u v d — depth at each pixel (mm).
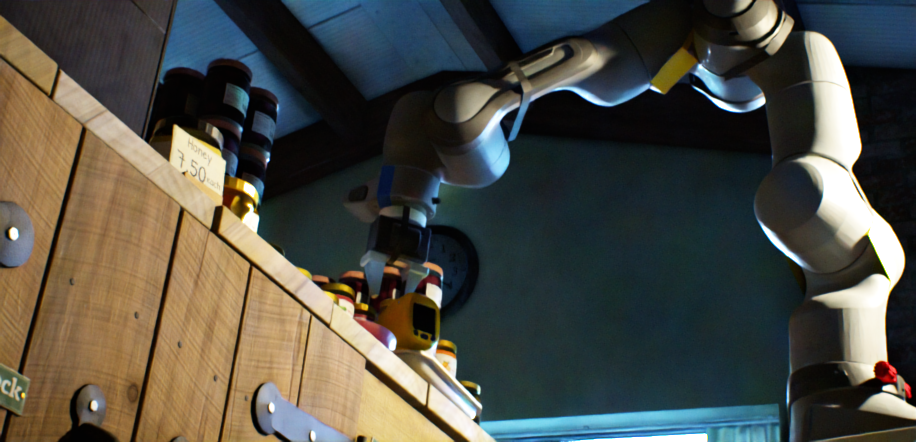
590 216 6168
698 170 6037
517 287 6152
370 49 6636
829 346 1484
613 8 5777
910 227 5107
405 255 1765
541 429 5898
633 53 1787
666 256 5894
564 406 5754
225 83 1954
